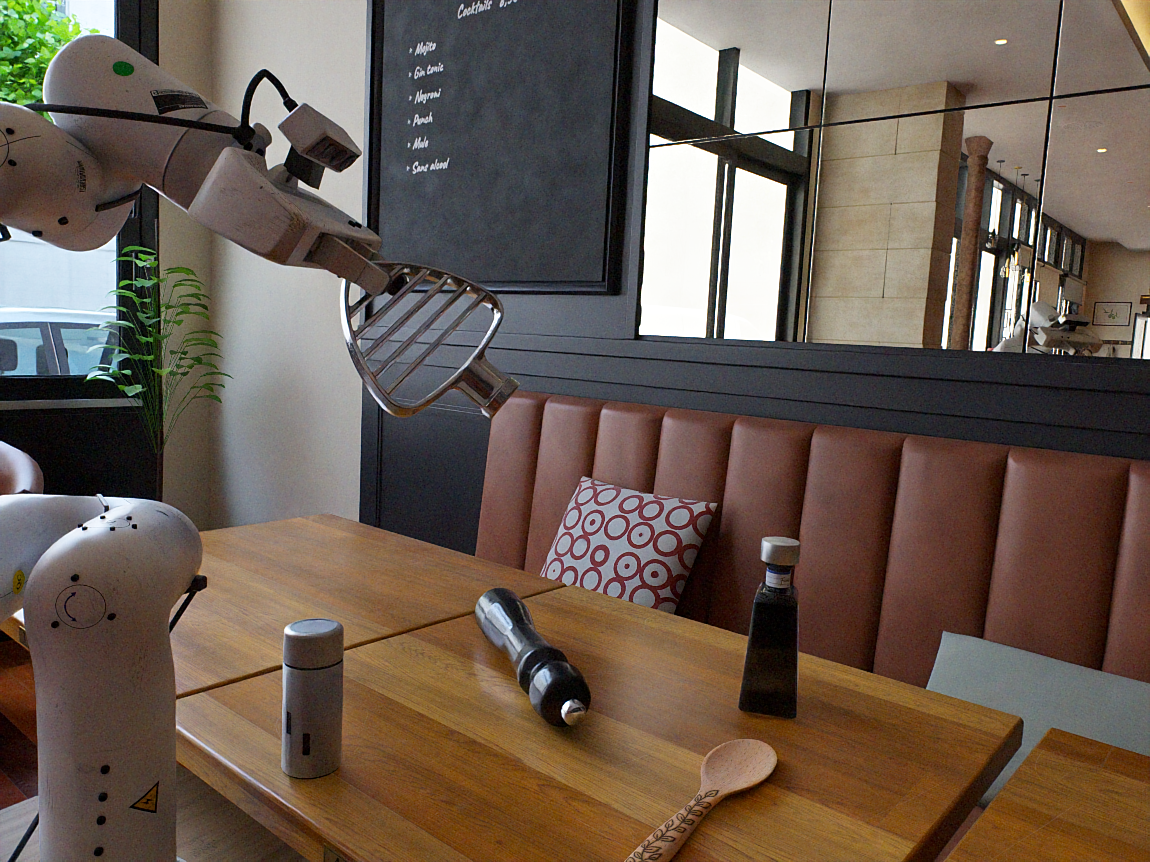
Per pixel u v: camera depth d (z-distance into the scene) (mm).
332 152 606
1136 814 741
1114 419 1440
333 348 2887
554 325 2248
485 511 2242
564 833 669
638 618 1190
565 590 1303
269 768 743
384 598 1220
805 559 1677
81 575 605
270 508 3196
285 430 3103
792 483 1706
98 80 577
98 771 630
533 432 2158
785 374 1821
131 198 632
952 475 1511
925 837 692
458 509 2525
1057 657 1391
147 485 3293
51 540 708
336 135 593
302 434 3034
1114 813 740
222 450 3405
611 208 2069
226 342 3342
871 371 1687
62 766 628
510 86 2277
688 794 736
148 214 3197
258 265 3164
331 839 650
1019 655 1380
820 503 1663
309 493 3024
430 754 782
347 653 1010
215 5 3266
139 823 652
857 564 1609
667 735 843
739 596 1759
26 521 691
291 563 1371
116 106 578
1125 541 1350
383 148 2631
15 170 529
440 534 2583
